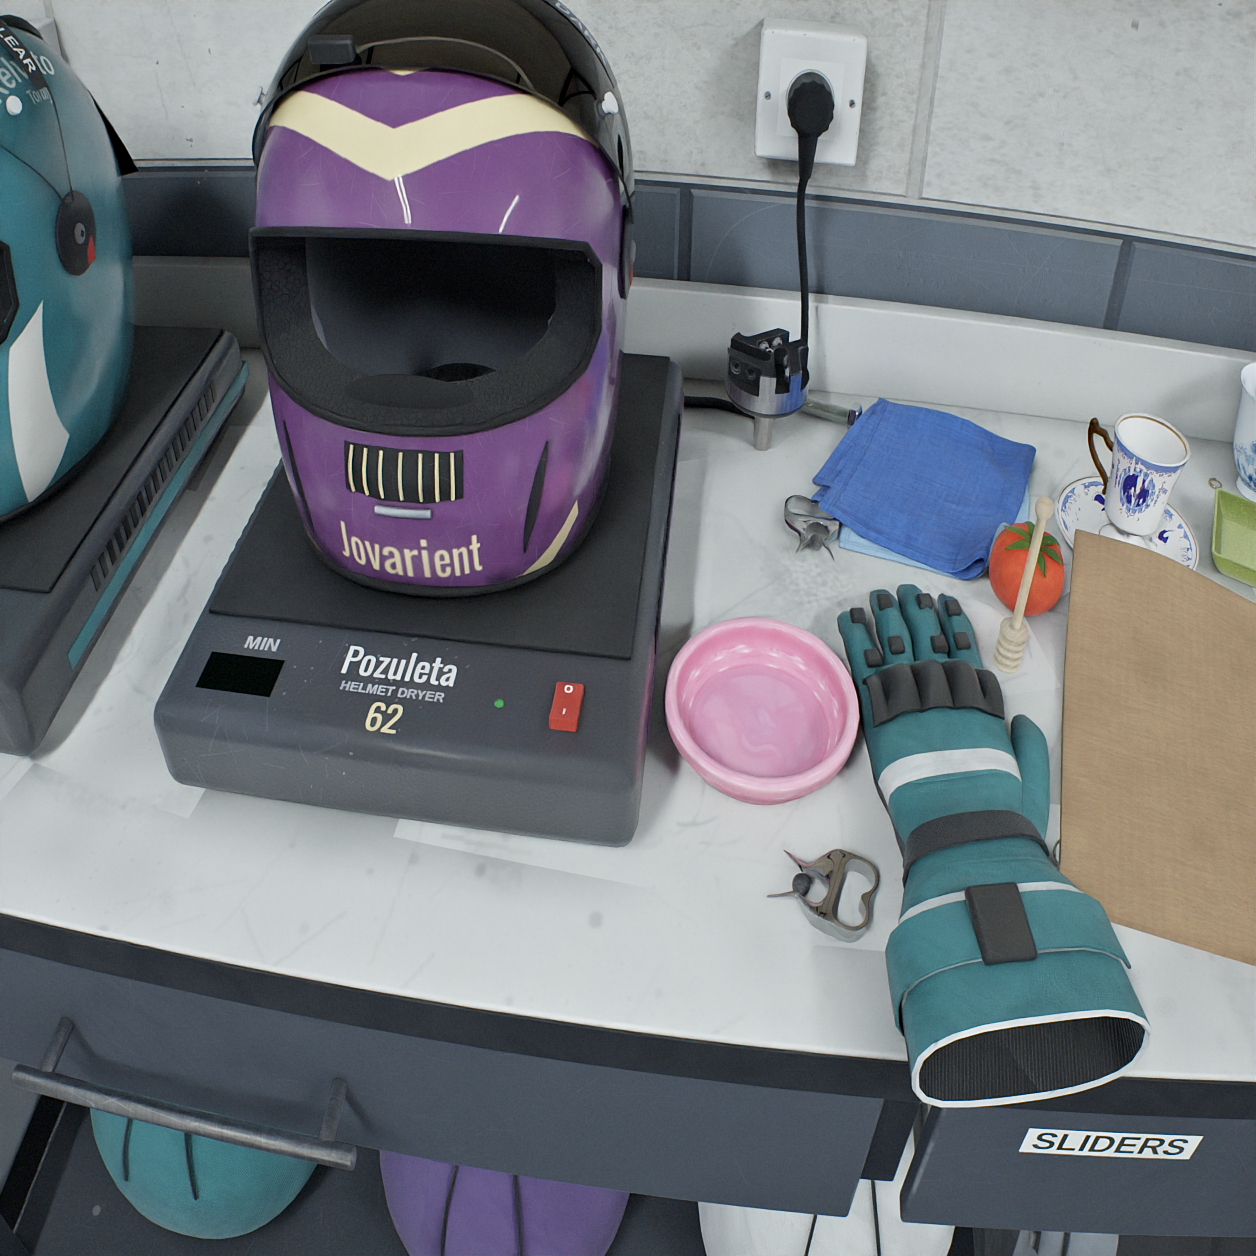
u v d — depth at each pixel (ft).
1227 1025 1.729
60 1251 3.533
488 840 2.005
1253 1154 1.822
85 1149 3.803
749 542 2.607
